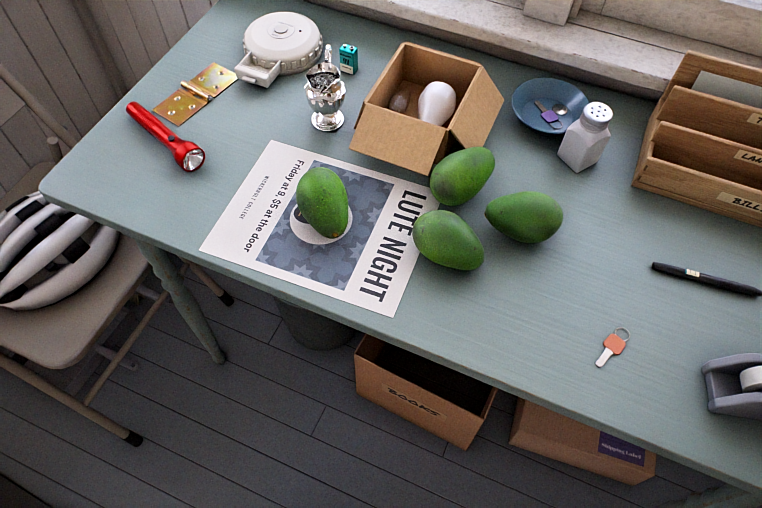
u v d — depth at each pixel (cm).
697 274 74.1
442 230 70.4
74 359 101.1
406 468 133.8
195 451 135.1
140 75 153.2
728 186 76.4
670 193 81.4
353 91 93.0
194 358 147.5
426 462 134.6
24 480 131.0
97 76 152.6
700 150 79.3
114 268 110.2
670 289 74.2
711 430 64.5
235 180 82.7
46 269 109.5
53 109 143.1
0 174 135.6
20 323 103.7
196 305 120.0
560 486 132.2
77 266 103.8
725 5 84.0
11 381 143.5
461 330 70.6
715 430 64.5
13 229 101.1
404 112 90.1
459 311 72.0
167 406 140.7
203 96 90.6
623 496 131.3
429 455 135.5
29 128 138.6
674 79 82.8
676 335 70.7
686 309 72.6
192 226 78.2
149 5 129.8
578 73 96.6
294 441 136.7
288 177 83.1
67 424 138.0
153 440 136.3
